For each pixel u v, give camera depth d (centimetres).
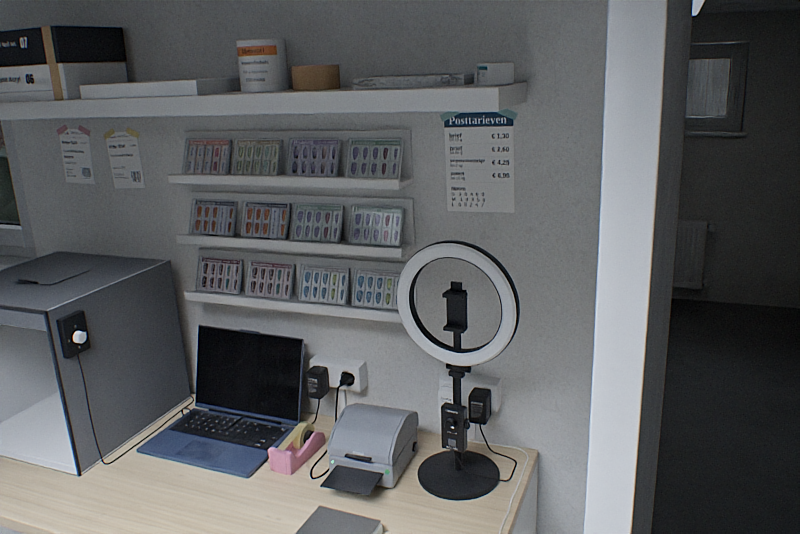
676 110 77.8
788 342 427.1
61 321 142.6
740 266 489.8
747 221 479.5
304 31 149.4
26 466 156.8
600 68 129.5
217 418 173.2
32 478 152.0
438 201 149.3
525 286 147.6
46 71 150.7
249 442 161.5
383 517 134.9
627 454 56.7
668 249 89.6
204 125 165.9
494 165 142.3
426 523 132.6
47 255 185.6
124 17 165.6
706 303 500.1
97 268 170.9
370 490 136.8
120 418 162.9
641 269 51.9
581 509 158.1
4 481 151.0
